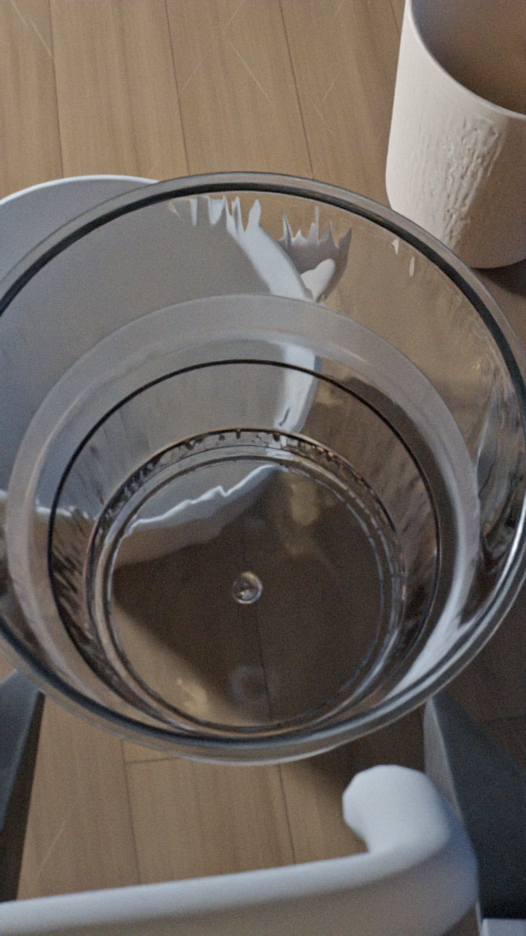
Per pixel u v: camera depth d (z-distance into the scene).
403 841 0.081
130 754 0.431
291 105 0.573
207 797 0.428
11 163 0.536
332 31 0.596
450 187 0.496
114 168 0.543
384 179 0.561
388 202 0.556
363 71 0.588
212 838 0.421
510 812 0.208
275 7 0.598
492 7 0.521
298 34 0.592
